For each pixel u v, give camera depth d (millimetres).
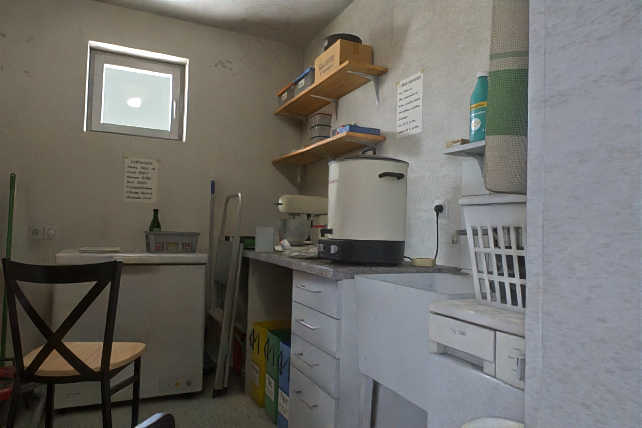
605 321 293
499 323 896
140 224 2994
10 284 1642
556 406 322
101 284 1669
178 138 3254
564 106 327
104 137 2912
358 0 2752
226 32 3274
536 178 346
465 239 1823
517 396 854
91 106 3016
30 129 2738
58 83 2807
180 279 2564
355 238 1778
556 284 326
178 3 2908
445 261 1928
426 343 1217
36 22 2764
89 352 1921
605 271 294
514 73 398
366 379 1550
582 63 315
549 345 329
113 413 2352
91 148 2878
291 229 2585
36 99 2755
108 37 2936
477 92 1622
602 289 295
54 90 2797
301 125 3514
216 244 3208
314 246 2259
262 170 3369
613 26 296
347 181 1806
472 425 902
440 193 1977
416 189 2136
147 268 2490
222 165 3239
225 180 3246
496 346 901
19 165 2709
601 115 301
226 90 3264
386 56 2432
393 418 1699
